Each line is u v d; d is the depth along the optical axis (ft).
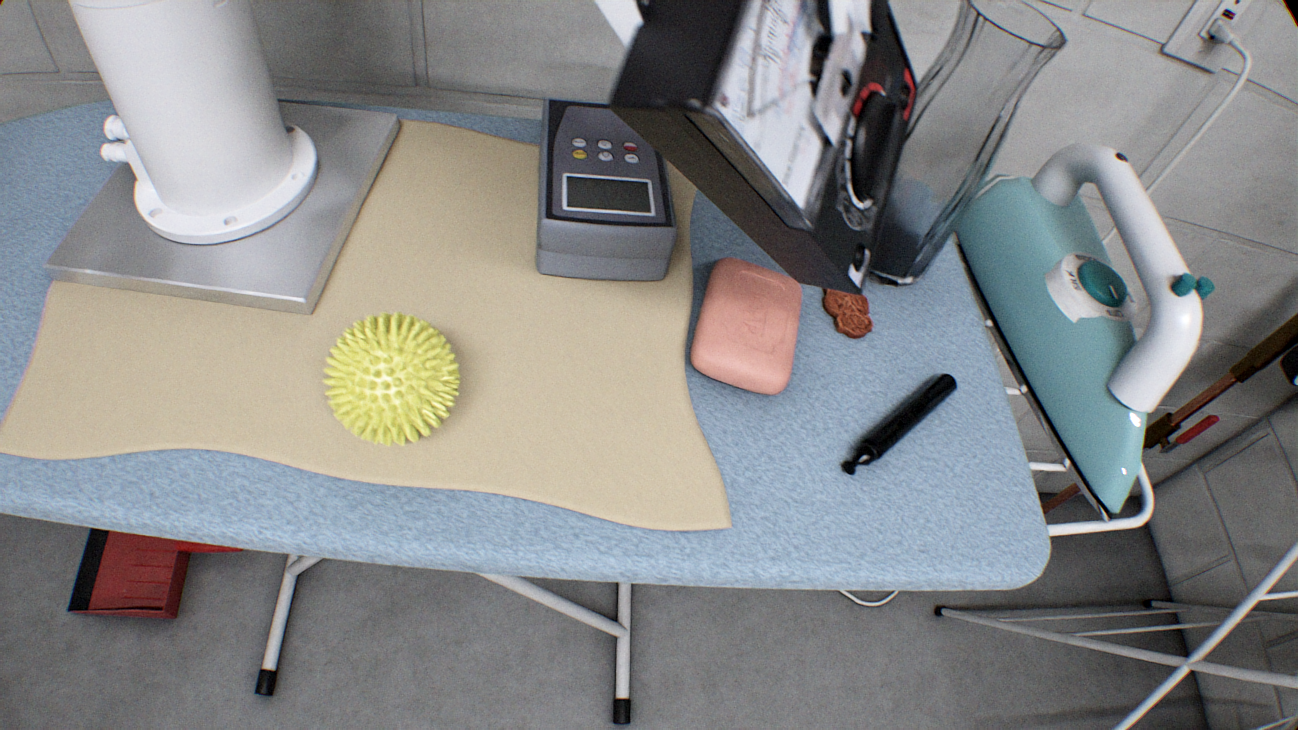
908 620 4.093
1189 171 2.234
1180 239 2.541
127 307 1.218
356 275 1.355
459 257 1.422
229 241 1.280
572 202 1.345
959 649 4.026
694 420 1.287
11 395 1.070
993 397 1.450
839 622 4.025
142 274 1.201
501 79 2.047
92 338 1.165
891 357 1.464
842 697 3.763
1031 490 1.324
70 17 1.733
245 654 3.356
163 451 1.074
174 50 0.973
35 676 3.021
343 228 1.366
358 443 1.149
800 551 1.172
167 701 3.130
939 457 1.334
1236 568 3.928
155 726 3.047
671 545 1.143
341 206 1.379
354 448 1.142
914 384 1.432
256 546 1.059
